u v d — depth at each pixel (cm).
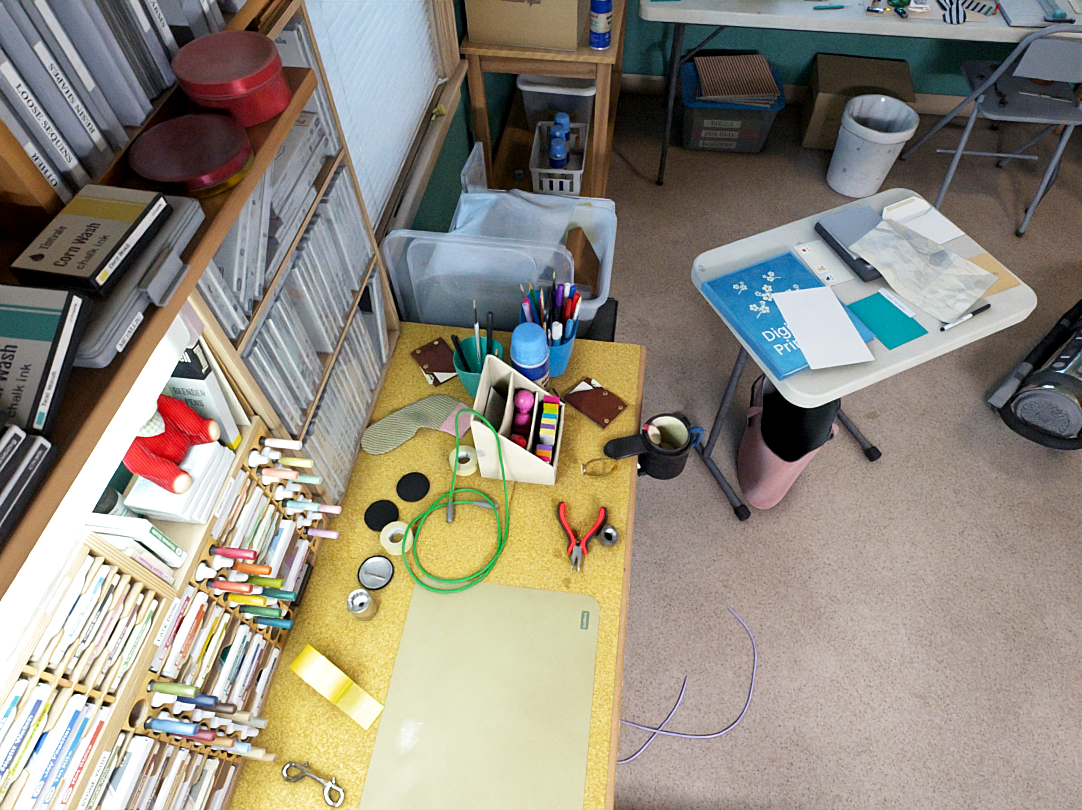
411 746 93.2
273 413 87.8
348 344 111.2
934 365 227.3
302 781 90.9
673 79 256.8
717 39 298.2
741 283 147.4
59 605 57.1
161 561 71.8
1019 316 145.1
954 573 185.5
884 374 137.3
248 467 84.9
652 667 171.6
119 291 47.6
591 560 108.7
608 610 104.1
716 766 158.7
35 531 40.5
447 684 97.9
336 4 129.3
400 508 114.2
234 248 76.3
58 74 50.5
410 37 169.5
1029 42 208.4
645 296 246.2
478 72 212.0
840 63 289.1
